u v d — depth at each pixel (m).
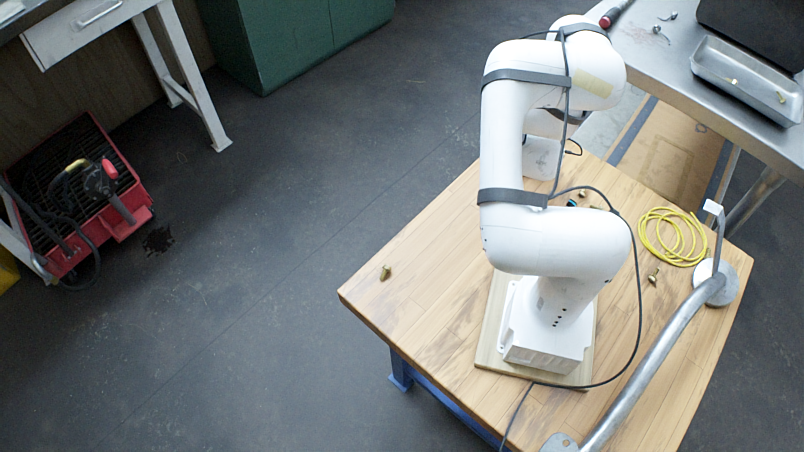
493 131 0.463
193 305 1.385
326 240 1.529
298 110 1.937
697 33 0.905
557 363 0.595
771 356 1.204
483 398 0.624
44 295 1.397
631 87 1.598
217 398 1.205
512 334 0.603
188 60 1.451
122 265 1.476
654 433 0.575
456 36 2.272
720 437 1.075
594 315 0.680
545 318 0.581
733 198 1.604
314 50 2.047
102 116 1.823
